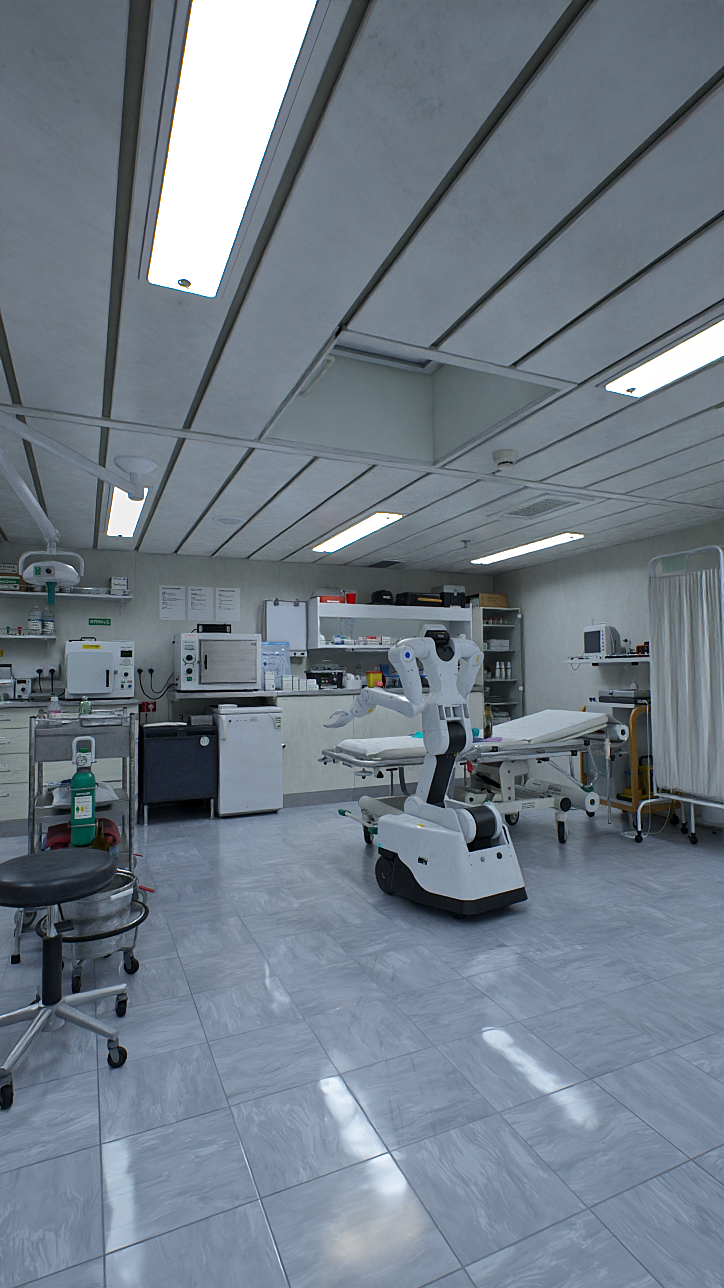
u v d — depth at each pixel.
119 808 2.918
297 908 2.890
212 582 5.375
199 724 4.690
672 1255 1.160
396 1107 1.562
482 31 0.982
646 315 1.775
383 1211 1.261
